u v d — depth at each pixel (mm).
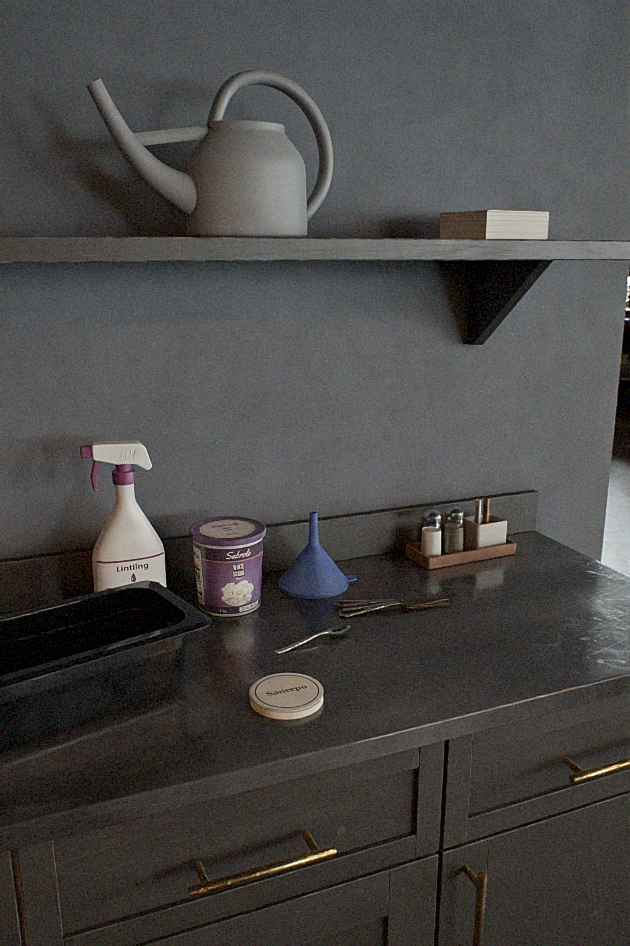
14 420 1222
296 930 992
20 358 1205
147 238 1002
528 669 1099
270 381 1364
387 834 1022
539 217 1282
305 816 965
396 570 1436
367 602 1286
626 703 1122
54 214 1175
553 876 1163
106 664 950
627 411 6919
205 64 1205
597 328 1600
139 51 1166
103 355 1250
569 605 1296
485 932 1136
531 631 1208
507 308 1386
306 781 944
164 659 1002
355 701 1021
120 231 1216
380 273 1394
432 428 1508
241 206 1100
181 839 906
